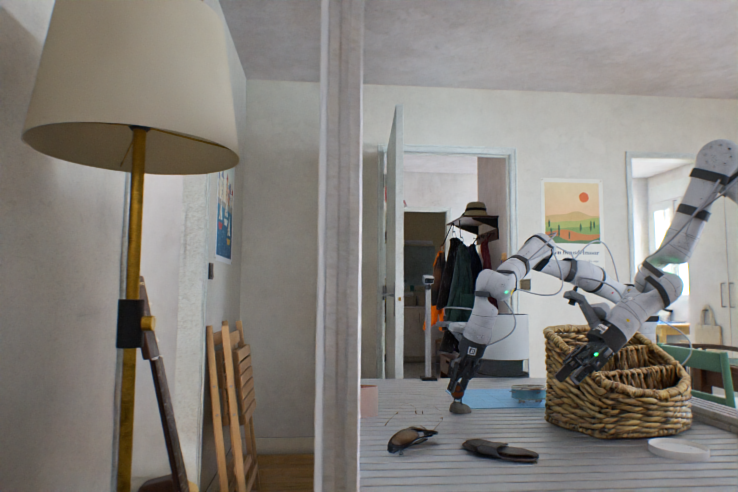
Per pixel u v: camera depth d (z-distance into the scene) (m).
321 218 0.437
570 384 1.334
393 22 2.846
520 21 2.826
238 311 3.427
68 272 1.119
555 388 1.379
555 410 1.376
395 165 2.744
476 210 4.779
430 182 6.370
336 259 0.435
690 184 1.220
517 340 2.247
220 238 2.776
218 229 2.719
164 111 0.773
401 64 3.369
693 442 1.192
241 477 2.397
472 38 3.018
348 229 0.439
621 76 3.531
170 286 2.782
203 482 2.460
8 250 0.904
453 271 4.953
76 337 1.160
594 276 1.725
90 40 0.766
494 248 4.844
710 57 3.239
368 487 0.945
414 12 2.742
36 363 0.998
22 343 0.951
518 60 3.300
